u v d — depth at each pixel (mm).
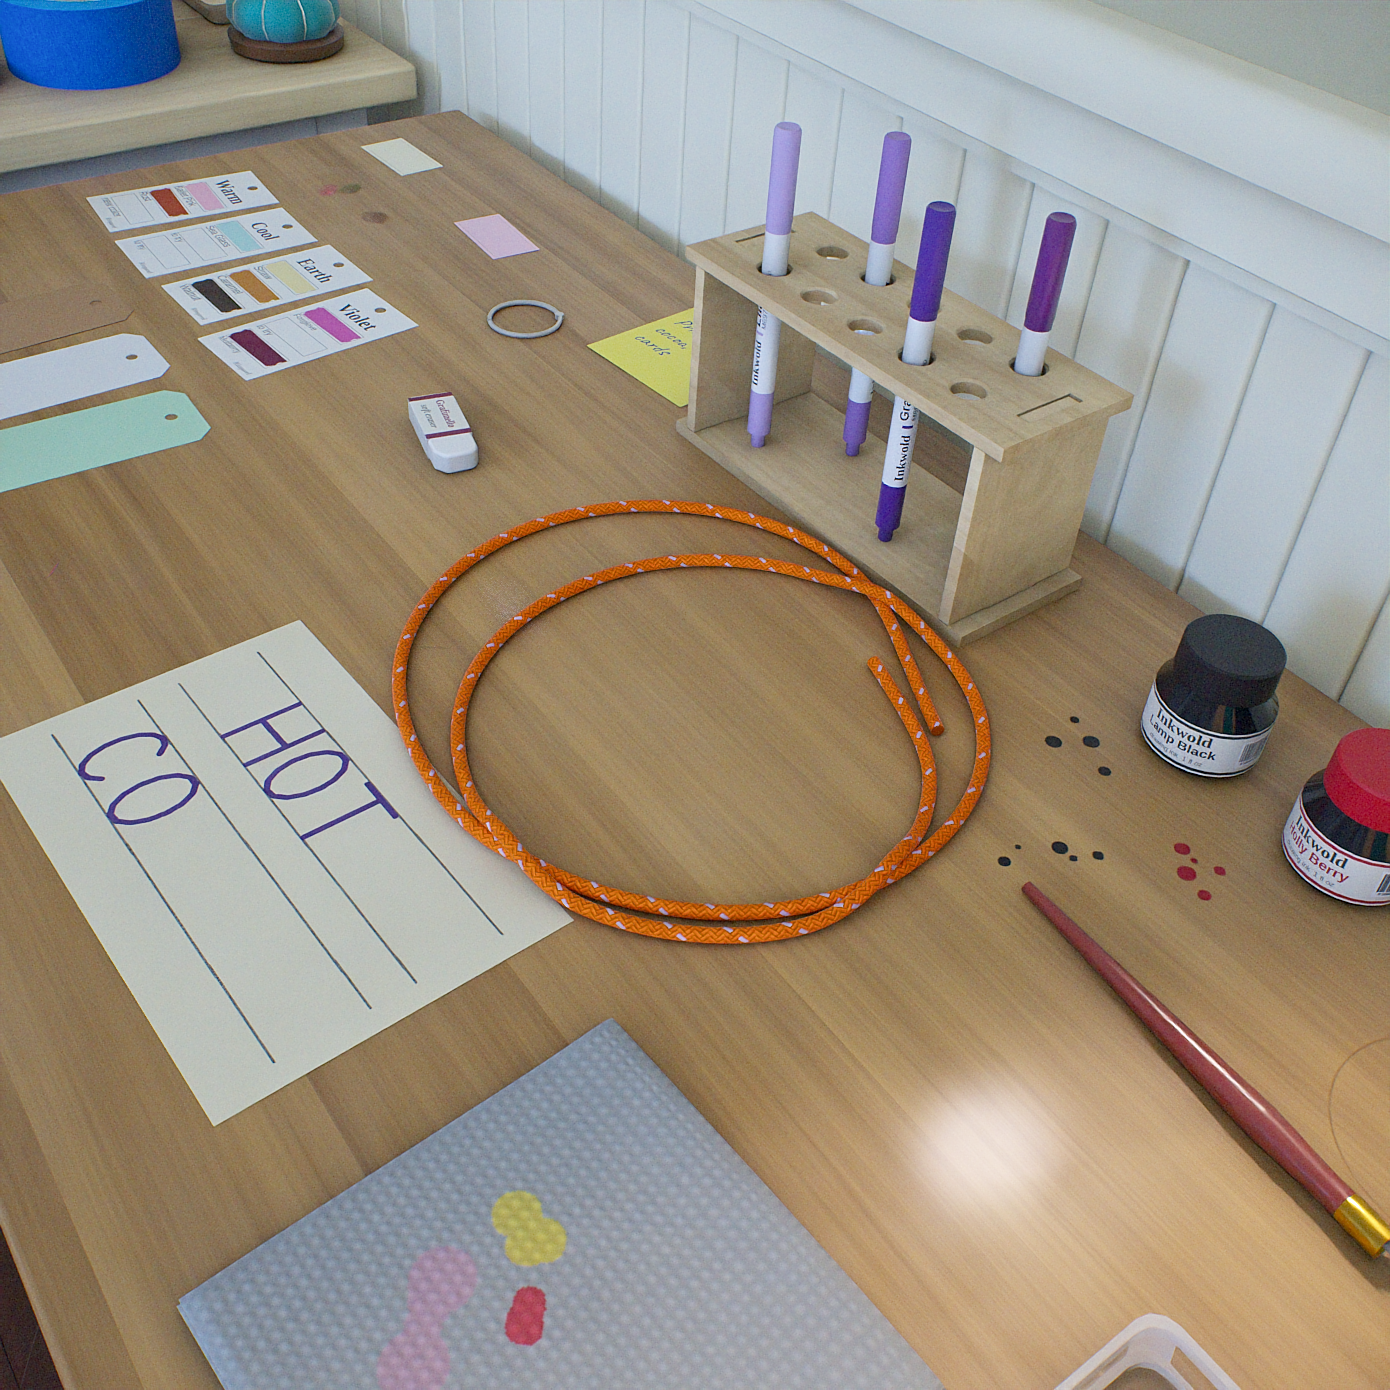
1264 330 577
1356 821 481
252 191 883
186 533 620
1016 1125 427
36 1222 387
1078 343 655
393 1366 359
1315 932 490
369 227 856
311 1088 422
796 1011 453
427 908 474
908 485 671
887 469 611
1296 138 508
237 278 797
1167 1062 447
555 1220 390
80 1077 420
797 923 472
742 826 511
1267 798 537
